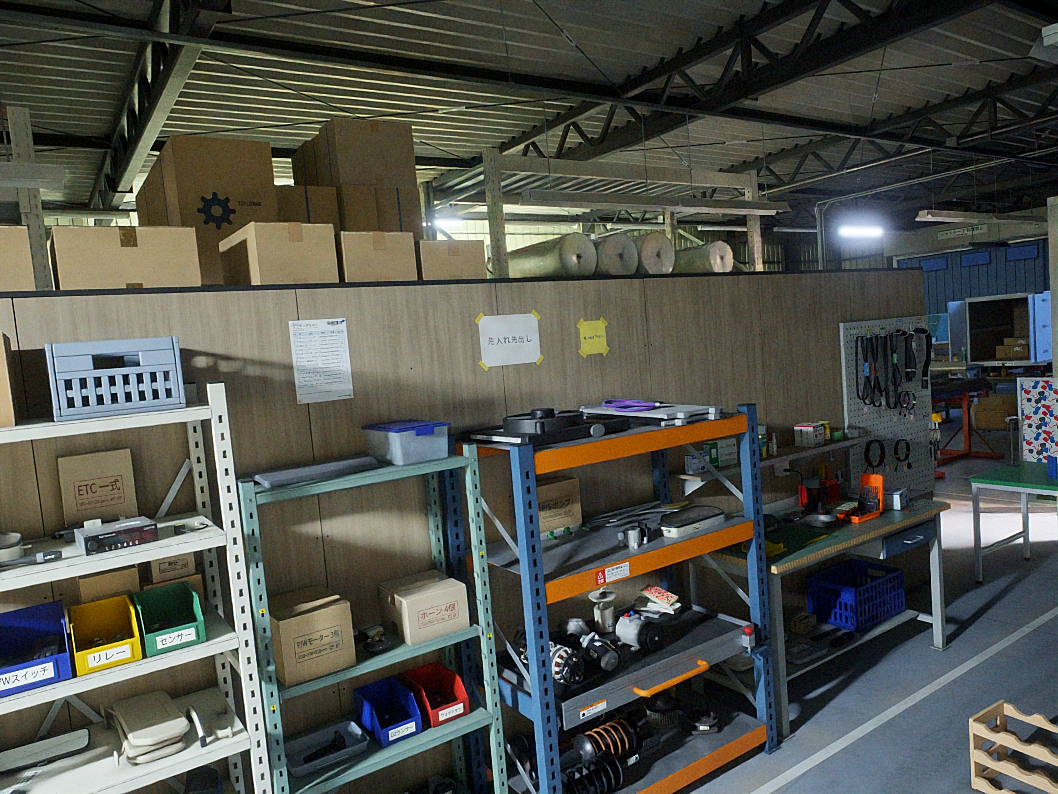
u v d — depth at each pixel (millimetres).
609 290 3468
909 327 4844
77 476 2223
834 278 4427
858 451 4551
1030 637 4097
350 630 2444
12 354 2203
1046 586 4804
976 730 2814
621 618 3079
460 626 2672
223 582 2542
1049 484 4555
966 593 4802
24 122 3757
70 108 5805
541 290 3254
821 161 8902
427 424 2587
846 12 5378
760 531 3159
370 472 2456
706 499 3851
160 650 2030
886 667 3893
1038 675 3675
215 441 2088
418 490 2942
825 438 4174
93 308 2316
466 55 5479
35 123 6022
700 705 3400
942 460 8827
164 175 4064
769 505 4081
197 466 2450
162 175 4114
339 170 4405
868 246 16344
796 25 5445
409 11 4622
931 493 5072
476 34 5081
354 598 2803
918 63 6627
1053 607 4469
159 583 2265
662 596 3377
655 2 4893
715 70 6356
